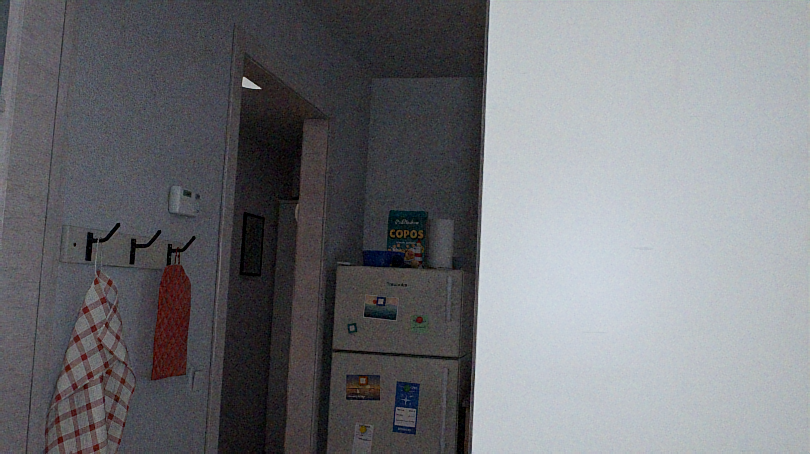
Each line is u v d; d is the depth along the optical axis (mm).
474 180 3890
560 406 652
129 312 1881
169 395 2082
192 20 2146
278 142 5890
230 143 2378
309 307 3290
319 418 3363
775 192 632
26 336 1370
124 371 1700
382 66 3837
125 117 1839
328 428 3272
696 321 636
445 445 3152
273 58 2695
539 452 652
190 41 2139
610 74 670
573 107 674
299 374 3271
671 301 642
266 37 2664
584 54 677
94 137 1721
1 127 1302
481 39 3358
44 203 1408
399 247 3753
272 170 5903
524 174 678
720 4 656
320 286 3295
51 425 1597
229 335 5236
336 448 3255
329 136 3352
